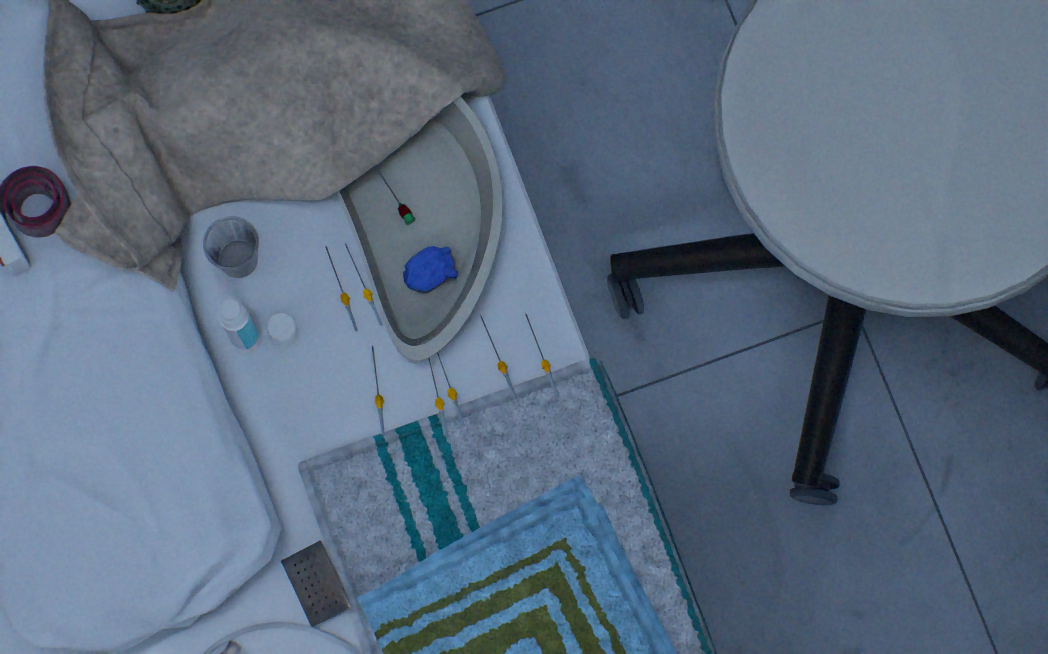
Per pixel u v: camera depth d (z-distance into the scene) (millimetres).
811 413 2256
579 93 2462
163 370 1523
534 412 1590
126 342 1525
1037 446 2354
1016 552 2325
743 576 2322
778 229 1889
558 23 2484
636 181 2435
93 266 1538
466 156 1638
